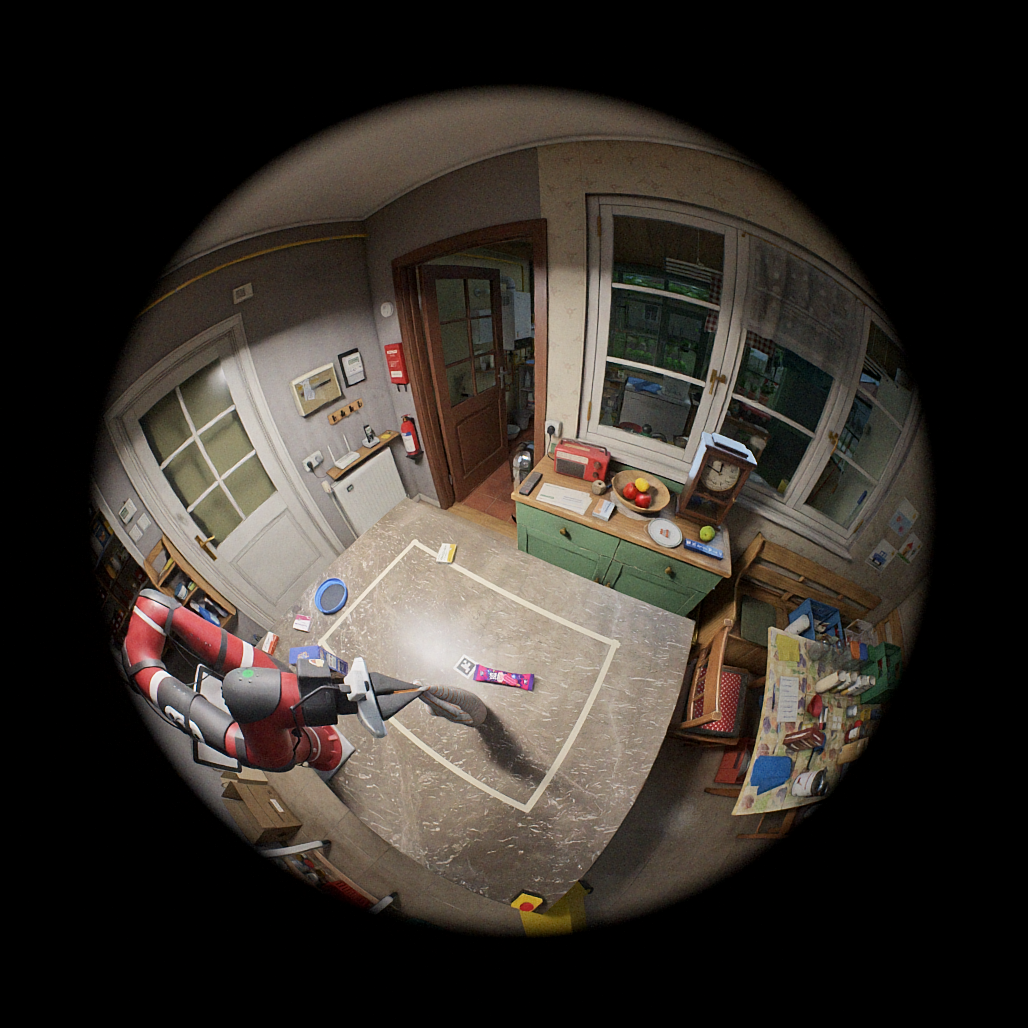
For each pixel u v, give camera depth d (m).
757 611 1.020
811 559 0.836
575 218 0.589
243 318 0.615
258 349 0.801
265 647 0.732
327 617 0.913
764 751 0.356
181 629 0.191
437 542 1.225
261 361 0.854
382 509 2.058
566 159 0.358
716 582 0.889
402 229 0.841
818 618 0.811
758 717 0.858
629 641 0.841
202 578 0.774
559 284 0.844
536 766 0.549
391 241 0.917
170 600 0.188
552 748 0.592
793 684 0.495
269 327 0.793
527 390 3.526
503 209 0.648
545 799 0.460
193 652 1.001
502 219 0.691
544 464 1.364
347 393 1.494
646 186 0.349
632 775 0.481
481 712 0.604
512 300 2.221
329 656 0.678
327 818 0.508
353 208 0.625
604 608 0.951
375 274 1.127
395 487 2.121
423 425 1.850
